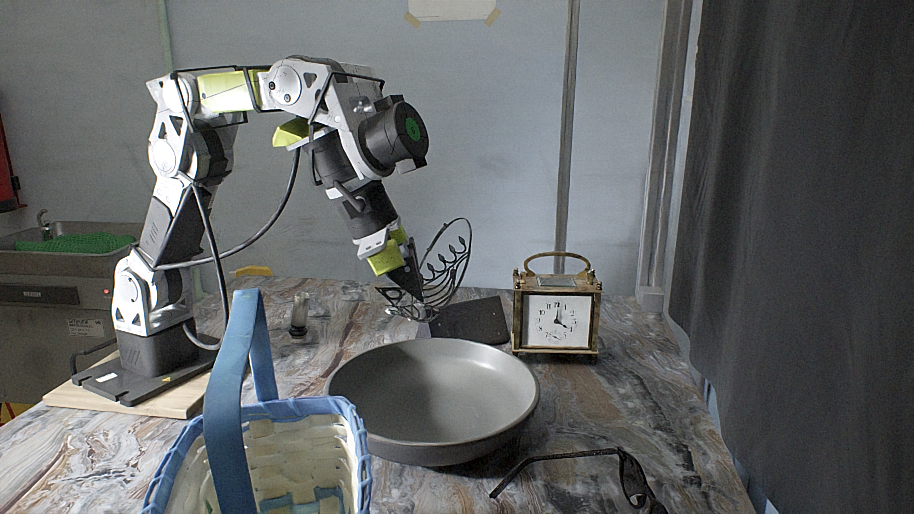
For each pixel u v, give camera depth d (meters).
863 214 0.450
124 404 0.732
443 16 1.469
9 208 1.664
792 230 0.549
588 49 1.450
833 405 0.484
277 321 1.020
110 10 1.568
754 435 0.617
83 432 0.701
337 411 0.533
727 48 0.800
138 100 1.629
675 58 0.980
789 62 0.554
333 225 1.663
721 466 0.640
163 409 0.727
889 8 0.424
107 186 1.714
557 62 1.468
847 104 0.470
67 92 1.648
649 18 1.414
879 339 0.407
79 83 1.636
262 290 1.169
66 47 1.611
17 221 1.784
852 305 0.461
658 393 0.788
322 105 0.593
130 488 0.606
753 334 0.616
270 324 1.008
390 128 0.547
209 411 0.324
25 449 0.669
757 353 0.609
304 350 0.912
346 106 0.564
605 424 0.717
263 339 0.520
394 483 0.613
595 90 1.476
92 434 0.697
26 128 1.694
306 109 0.567
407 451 0.583
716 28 0.863
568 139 1.027
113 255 1.431
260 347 0.521
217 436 0.321
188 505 0.469
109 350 1.496
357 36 1.509
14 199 1.687
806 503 0.525
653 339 0.950
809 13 0.523
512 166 1.555
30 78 1.649
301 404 0.533
